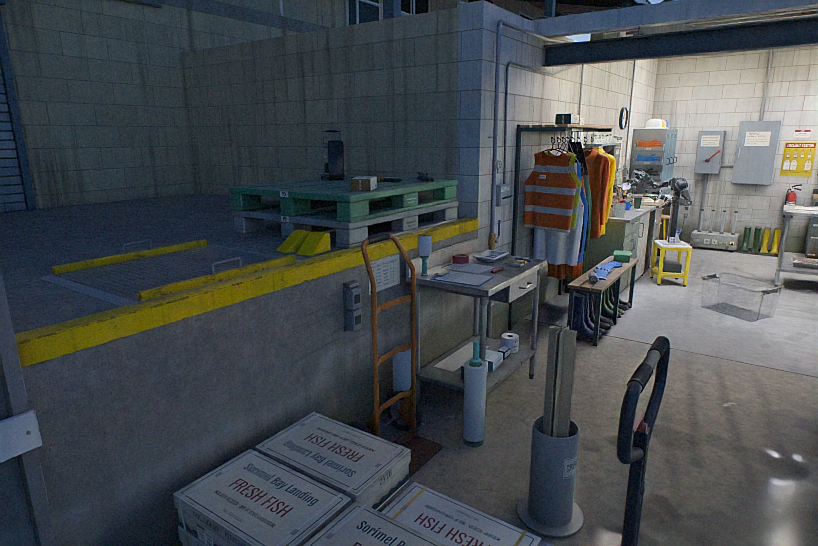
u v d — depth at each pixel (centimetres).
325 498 190.8
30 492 165.2
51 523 171.6
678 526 236.6
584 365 403.2
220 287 218.2
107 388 185.8
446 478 270.9
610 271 480.1
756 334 463.5
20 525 168.9
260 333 239.9
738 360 410.3
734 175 791.7
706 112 809.9
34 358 165.1
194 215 426.8
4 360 154.5
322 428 236.7
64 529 180.3
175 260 264.9
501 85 402.4
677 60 817.8
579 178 462.9
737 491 259.5
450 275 320.9
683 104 825.3
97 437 185.3
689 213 850.9
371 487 199.7
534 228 484.4
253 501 189.4
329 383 284.4
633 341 449.6
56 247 303.9
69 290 217.3
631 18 398.9
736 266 703.8
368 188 306.9
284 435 231.2
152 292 201.0
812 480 267.4
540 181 442.5
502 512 246.1
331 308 277.4
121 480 194.8
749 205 802.7
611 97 649.1
